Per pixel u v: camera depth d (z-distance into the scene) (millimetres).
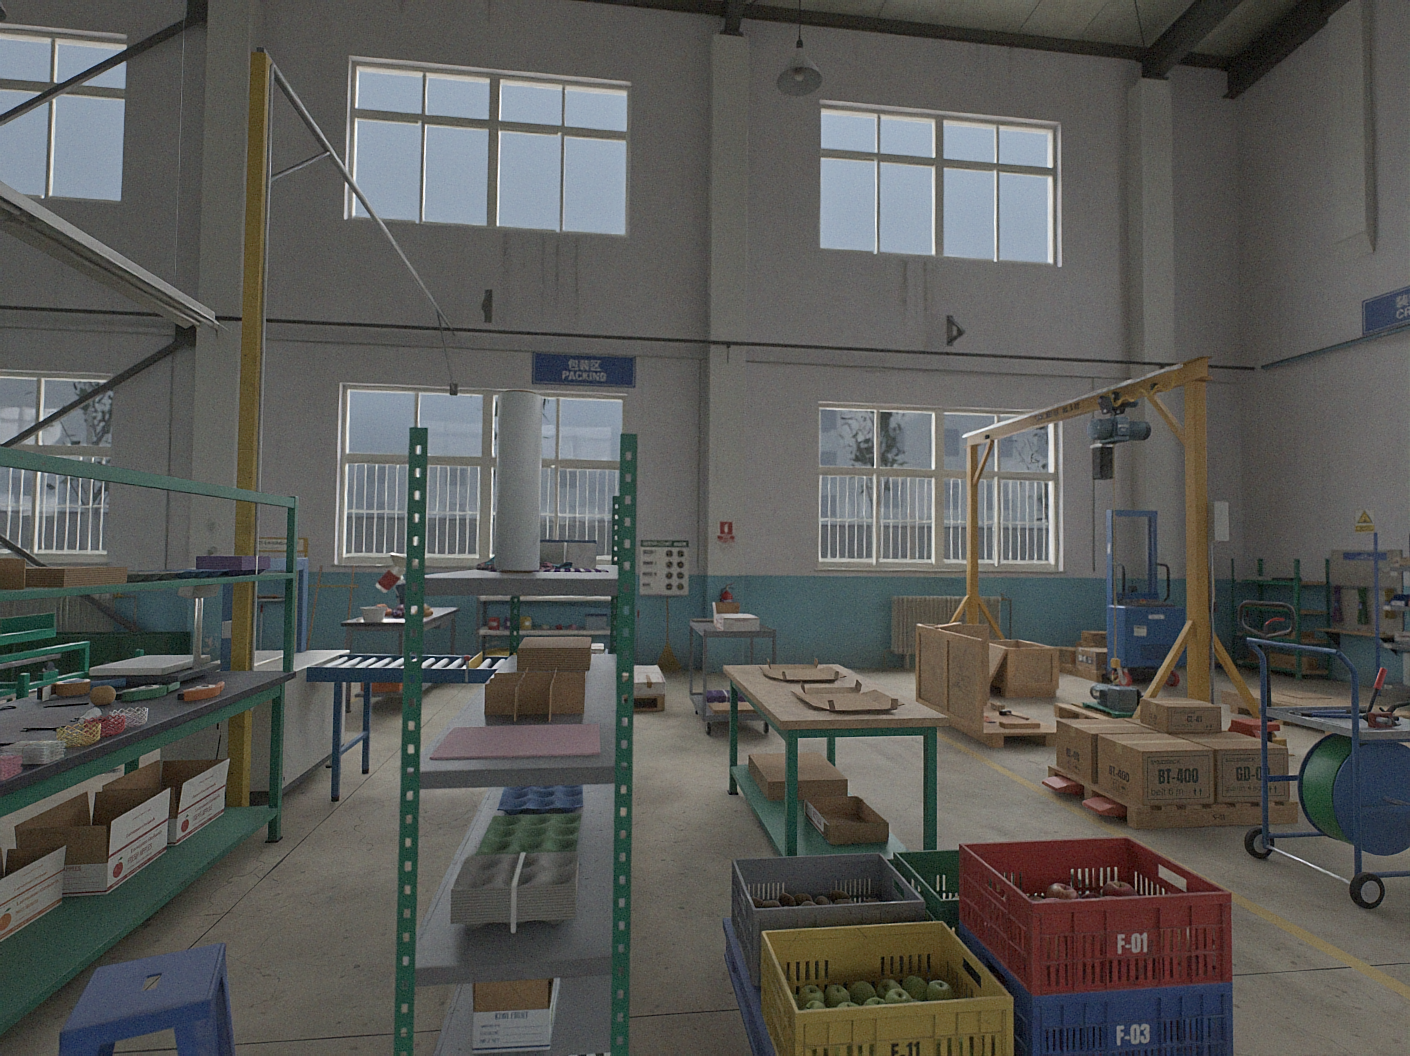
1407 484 8141
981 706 5575
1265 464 9900
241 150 8433
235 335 8360
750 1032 2178
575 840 2167
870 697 3509
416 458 1576
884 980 2035
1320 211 9188
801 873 2616
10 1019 2002
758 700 3468
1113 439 6335
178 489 2687
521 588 1599
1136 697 6211
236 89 8447
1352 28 8708
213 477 8282
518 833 2221
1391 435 8315
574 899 1712
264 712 3985
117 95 8648
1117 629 8285
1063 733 4626
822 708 3232
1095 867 2227
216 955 1816
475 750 1708
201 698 2984
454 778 1568
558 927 1721
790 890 2609
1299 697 6697
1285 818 4042
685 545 9206
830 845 3243
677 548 9192
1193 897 1864
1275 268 9797
